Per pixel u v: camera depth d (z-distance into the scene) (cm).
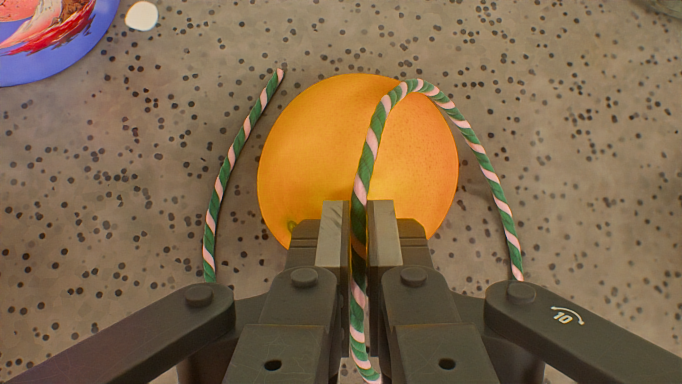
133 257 21.8
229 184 22.7
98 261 21.7
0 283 21.3
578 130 24.1
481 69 24.5
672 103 24.6
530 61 24.8
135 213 22.2
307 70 24.1
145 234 22.0
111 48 23.9
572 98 24.4
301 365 7.9
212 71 23.9
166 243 22.0
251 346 8.3
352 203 14.4
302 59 24.2
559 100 24.4
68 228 21.9
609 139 24.0
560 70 24.7
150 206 22.3
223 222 22.3
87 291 21.4
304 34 24.5
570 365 8.9
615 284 22.5
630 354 8.8
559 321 9.6
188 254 21.9
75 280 21.5
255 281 21.8
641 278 22.6
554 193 23.3
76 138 22.8
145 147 22.9
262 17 24.6
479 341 8.3
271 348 8.3
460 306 11.0
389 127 16.6
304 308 10.1
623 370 8.5
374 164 16.3
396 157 16.5
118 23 24.2
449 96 24.1
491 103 24.2
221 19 24.5
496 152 23.6
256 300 11.2
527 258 22.6
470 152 23.6
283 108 23.6
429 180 17.0
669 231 23.2
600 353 8.8
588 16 25.5
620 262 22.7
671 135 24.2
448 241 22.6
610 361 8.7
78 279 21.5
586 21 25.4
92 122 23.0
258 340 8.4
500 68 24.6
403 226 14.2
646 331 22.1
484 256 22.5
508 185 23.3
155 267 21.8
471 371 7.8
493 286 10.6
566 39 25.1
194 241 22.1
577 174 23.6
